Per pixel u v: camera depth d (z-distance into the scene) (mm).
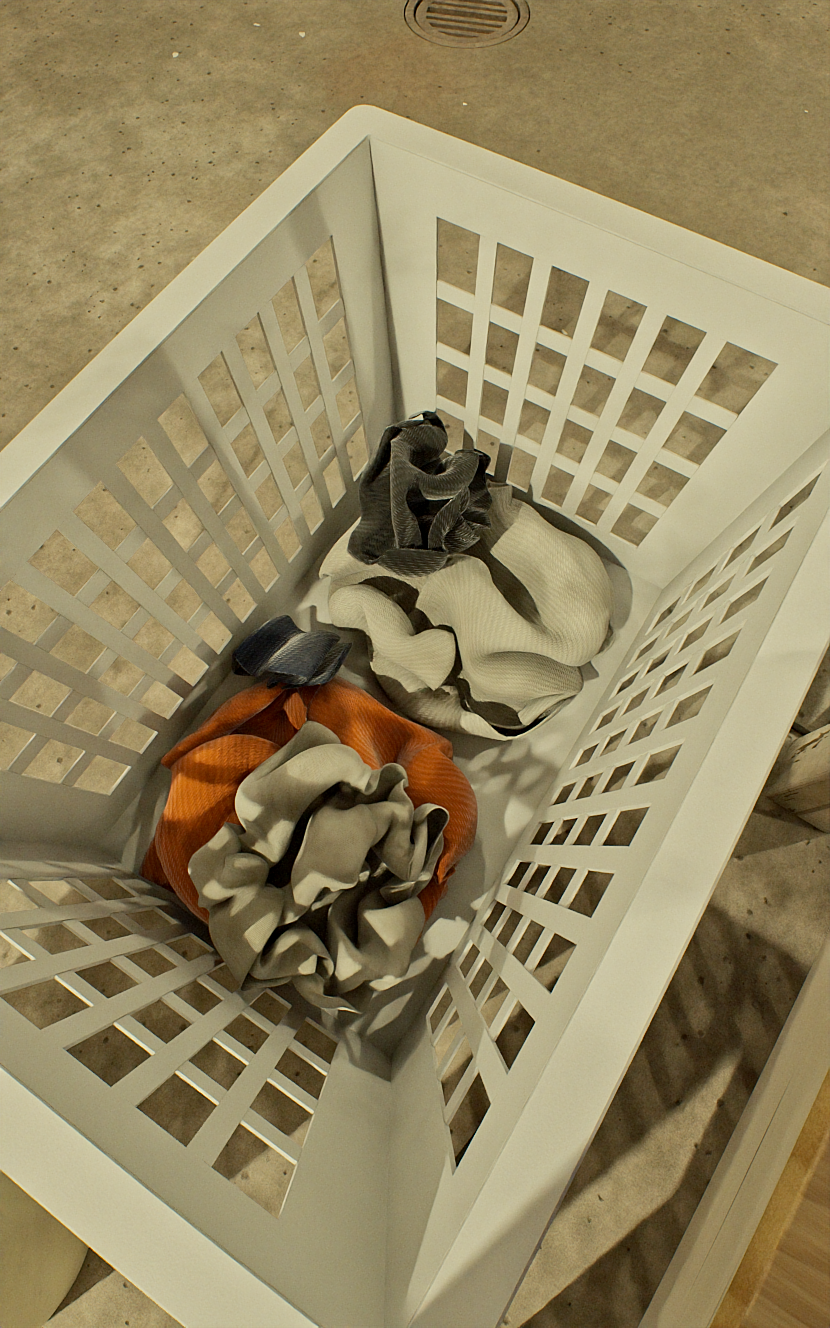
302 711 555
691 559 560
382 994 499
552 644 534
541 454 560
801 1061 317
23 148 829
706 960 508
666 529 549
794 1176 269
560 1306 438
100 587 415
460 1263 229
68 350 715
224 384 696
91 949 376
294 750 479
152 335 369
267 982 425
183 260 757
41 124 844
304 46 889
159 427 395
